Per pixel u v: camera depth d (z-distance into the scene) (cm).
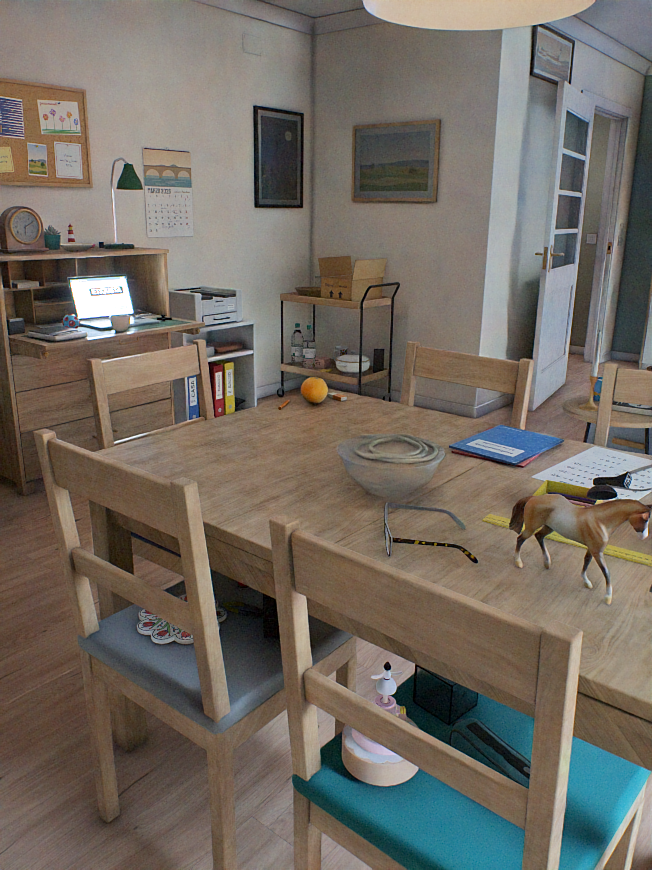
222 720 116.9
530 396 472.7
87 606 136.6
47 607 235.1
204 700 116.3
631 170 601.7
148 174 394.4
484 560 111.8
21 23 324.8
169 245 416.0
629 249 623.2
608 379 186.9
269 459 155.8
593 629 93.4
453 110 421.1
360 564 81.8
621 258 625.5
